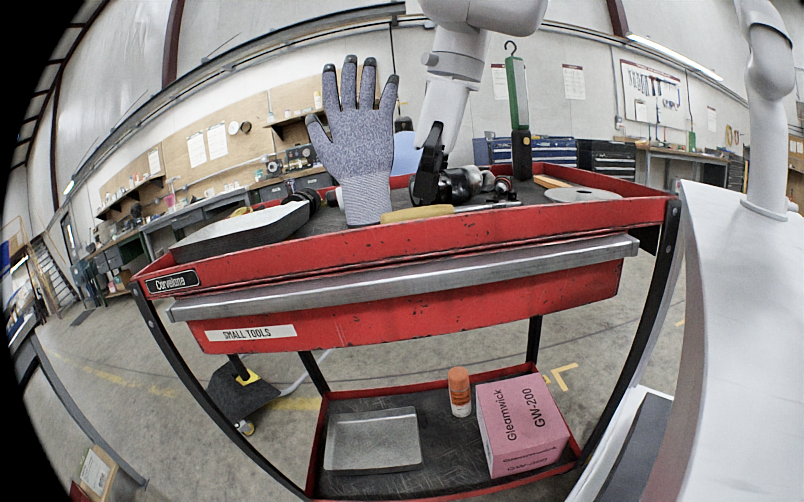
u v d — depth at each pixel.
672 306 1.343
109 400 0.693
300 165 2.280
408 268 0.266
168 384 1.027
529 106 2.666
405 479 0.631
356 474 0.635
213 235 0.405
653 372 0.964
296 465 0.759
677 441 0.072
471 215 0.260
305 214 0.384
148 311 0.239
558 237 0.282
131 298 2.243
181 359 0.308
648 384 0.915
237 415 0.838
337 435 0.775
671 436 0.083
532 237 0.278
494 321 0.314
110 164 1.829
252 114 2.254
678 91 2.629
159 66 1.723
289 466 0.750
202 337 0.273
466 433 0.771
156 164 2.132
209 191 2.070
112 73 1.262
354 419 0.830
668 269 0.323
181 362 0.306
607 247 0.267
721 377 0.068
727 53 2.450
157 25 1.321
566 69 2.503
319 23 1.616
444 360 1.286
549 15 2.404
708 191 0.397
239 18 1.854
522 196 0.454
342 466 0.664
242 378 1.027
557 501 0.590
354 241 0.255
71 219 1.715
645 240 0.370
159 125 1.953
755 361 0.064
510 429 0.604
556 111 2.712
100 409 0.574
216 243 0.288
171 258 0.323
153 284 0.232
